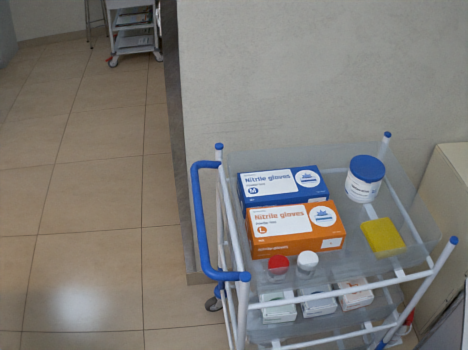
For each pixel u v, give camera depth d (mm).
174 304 1725
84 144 2566
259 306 891
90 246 1943
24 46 3853
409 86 1249
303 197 1063
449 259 1379
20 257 1851
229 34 1044
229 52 1082
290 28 1058
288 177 1114
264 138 1307
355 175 1083
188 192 1412
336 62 1153
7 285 1713
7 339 1492
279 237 955
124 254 1920
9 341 1486
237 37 1054
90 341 1549
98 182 2297
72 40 3939
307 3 1012
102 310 1673
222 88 1157
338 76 1187
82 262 1865
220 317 1685
